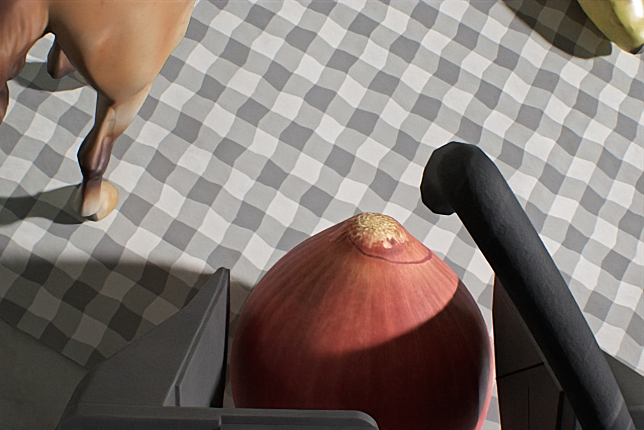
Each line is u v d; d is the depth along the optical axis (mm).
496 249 114
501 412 259
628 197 355
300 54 355
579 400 126
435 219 343
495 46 366
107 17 226
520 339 240
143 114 341
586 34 373
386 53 360
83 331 316
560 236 347
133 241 327
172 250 328
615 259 347
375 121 351
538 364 223
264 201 337
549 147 357
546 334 120
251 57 352
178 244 329
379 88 355
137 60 242
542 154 356
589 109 364
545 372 218
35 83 339
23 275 319
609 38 361
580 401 126
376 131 350
